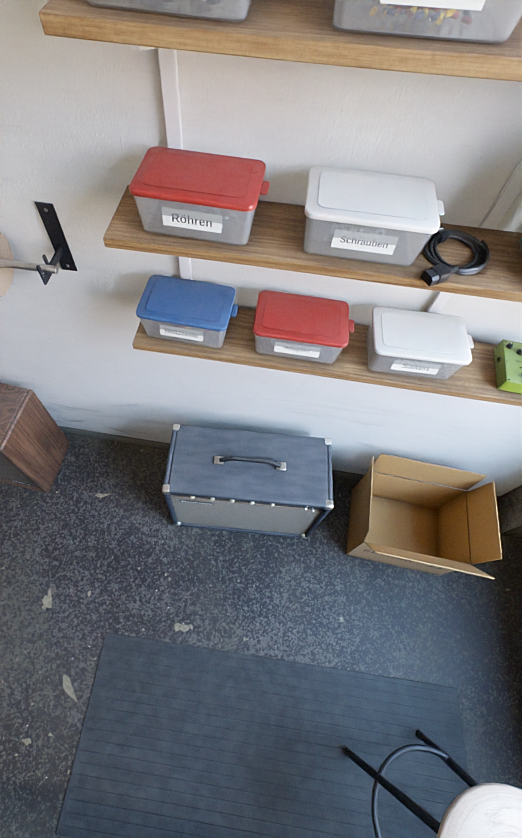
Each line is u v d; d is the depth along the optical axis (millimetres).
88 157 771
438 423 1358
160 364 1330
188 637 1544
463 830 841
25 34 624
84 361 1388
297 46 447
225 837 1283
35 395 1533
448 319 913
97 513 1762
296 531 1671
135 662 1498
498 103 601
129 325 1184
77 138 744
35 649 1516
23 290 1127
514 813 855
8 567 1651
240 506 1445
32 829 1289
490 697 1472
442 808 1326
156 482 1834
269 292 941
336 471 1809
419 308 954
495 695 1475
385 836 1292
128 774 1349
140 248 721
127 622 1565
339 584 1643
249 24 457
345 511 1786
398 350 868
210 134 701
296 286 960
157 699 1447
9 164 810
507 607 1613
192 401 1501
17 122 738
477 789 876
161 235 720
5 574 1638
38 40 628
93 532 1724
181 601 1603
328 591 1630
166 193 642
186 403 1521
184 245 709
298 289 966
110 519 1751
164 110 668
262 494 1345
